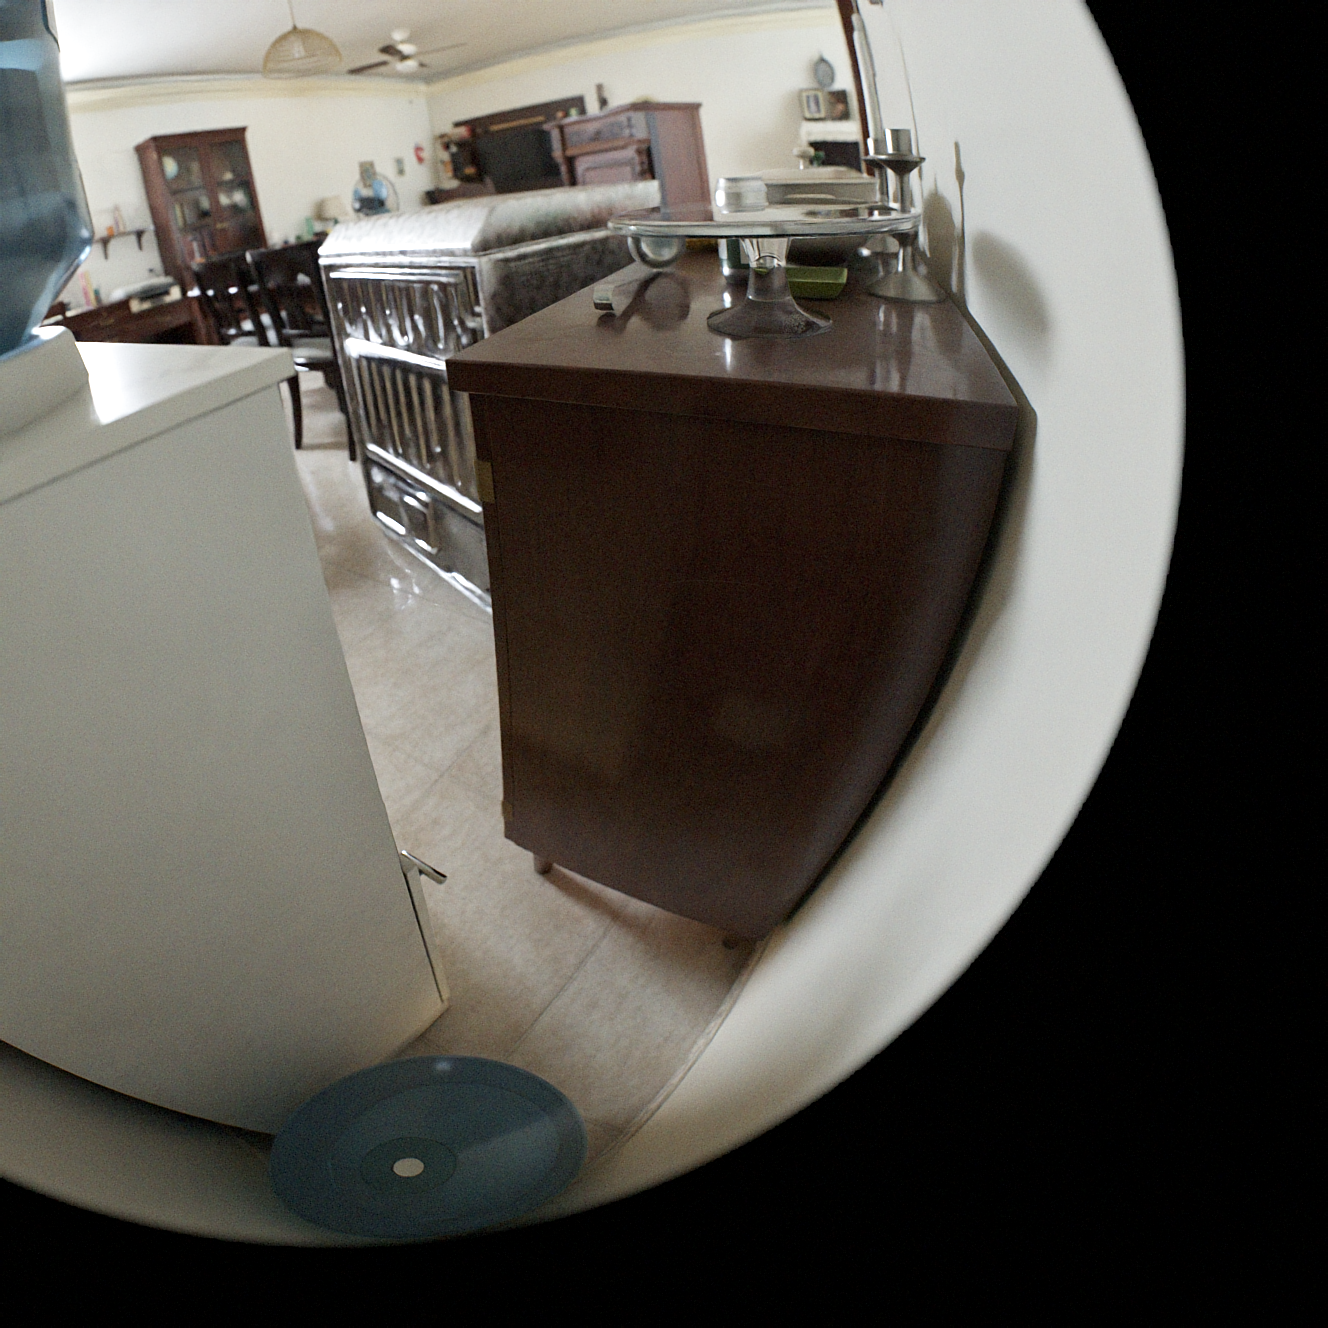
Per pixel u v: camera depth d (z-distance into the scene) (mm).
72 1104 188
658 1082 324
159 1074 235
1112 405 89
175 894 248
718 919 475
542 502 507
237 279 2624
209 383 247
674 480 409
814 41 3577
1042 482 168
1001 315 261
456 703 1173
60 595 208
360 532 1956
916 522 273
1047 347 171
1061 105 98
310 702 305
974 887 75
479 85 6215
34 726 200
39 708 201
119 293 4290
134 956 229
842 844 371
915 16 367
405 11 3909
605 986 519
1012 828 73
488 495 551
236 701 270
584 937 612
